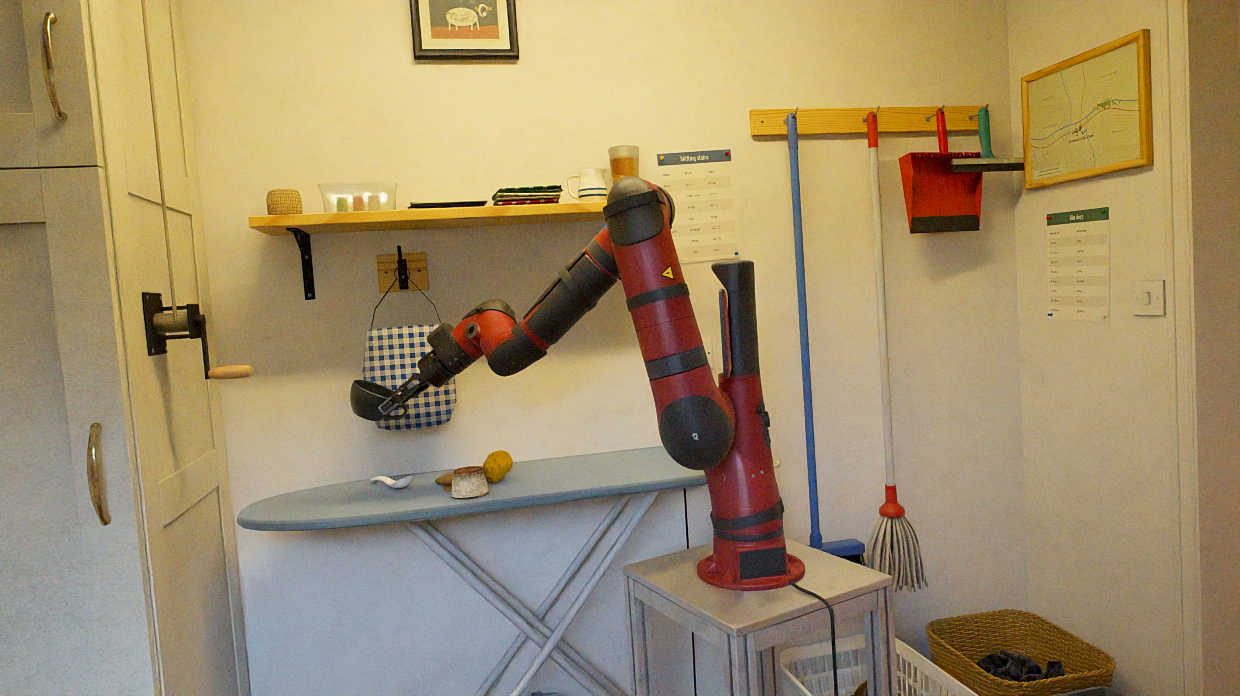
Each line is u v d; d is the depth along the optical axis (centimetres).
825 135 217.3
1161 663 194.2
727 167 211.3
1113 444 203.2
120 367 132.3
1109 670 195.7
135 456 135.2
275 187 187.1
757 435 147.0
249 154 185.5
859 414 223.4
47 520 131.4
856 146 219.5
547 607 195.2
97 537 132.5
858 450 223.8
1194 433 179.3
